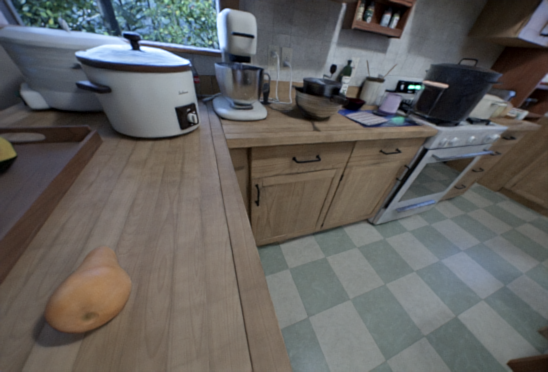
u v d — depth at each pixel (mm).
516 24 1187
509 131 1366
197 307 235
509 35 1220
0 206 309
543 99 1887
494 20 1271
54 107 619
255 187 871
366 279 1237
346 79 1195
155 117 513
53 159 423
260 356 205
